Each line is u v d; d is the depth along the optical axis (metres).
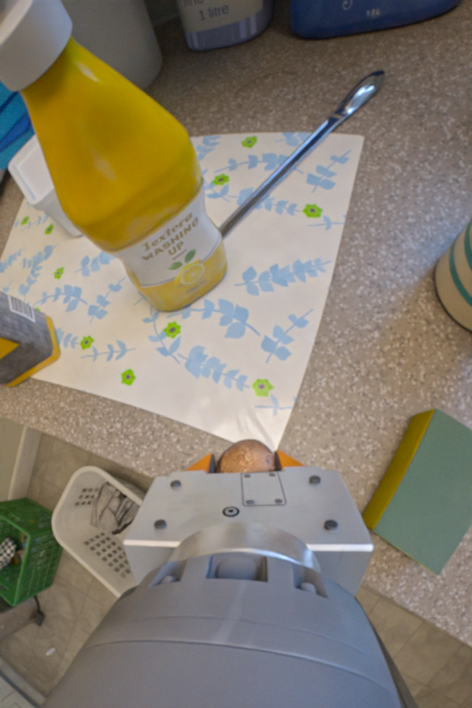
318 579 0.060
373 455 0.153
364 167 0.095
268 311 0.172
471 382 0.100
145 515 0.143
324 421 0.169
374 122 0.076
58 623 1.623
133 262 0.144
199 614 0.056
